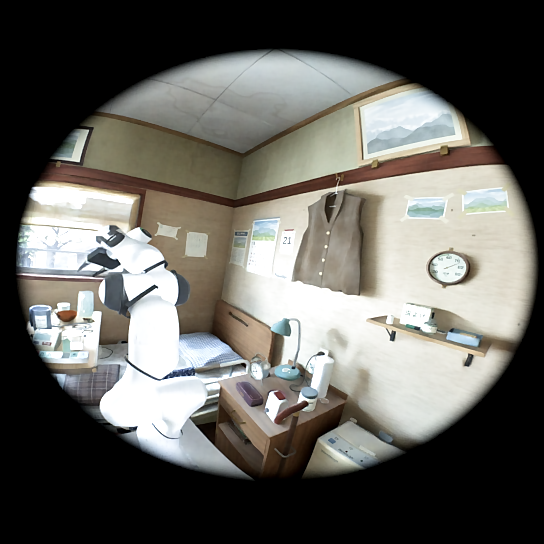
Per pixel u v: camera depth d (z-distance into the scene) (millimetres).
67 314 1148
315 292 1213
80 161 1298
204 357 1427
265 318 1553
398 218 891
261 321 1587
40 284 1295
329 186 1169
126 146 1484
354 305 1020
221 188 1981
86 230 1454
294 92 1099
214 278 2075
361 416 916
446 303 728
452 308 711
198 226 1915
